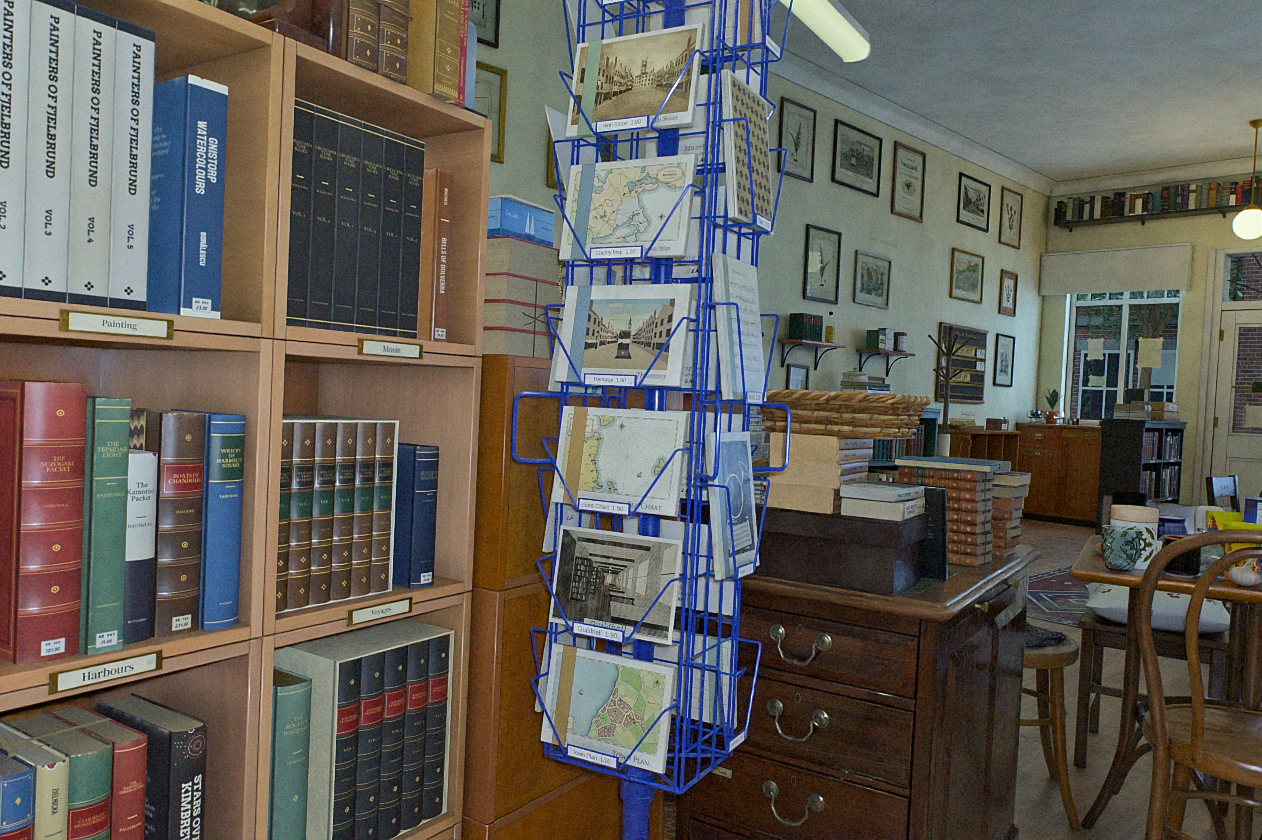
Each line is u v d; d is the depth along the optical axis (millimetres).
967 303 8730
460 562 1369
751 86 1278
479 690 1378
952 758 1660
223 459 1039
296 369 1512
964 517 1930
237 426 1051
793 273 6833
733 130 1131
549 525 1275
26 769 901
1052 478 9327
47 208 882
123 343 970
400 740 1291
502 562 1363
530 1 5060
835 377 7283
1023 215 9462
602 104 1184
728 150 1130
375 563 1253
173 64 1130
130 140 944
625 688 1178
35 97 868
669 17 1235
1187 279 8801
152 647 969
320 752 1212
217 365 1103
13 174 856
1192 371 8858
